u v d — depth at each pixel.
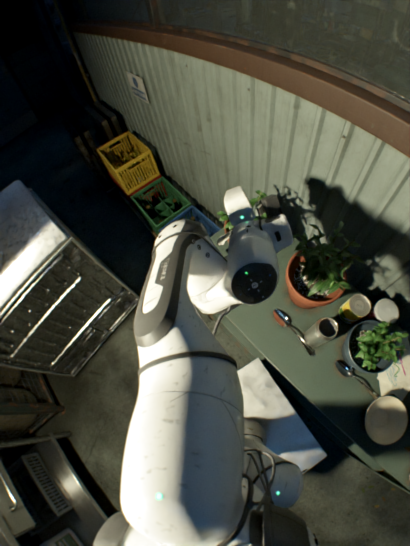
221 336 1.608
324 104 0.540
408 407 0.665
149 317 0.242
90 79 1.872
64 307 1.100
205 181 1.474
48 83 2.854
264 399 0.779
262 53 0.584
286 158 0.804
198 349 0.229
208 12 3.206
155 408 0.177
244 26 2.031
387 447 0.611
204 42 0.657
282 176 0.885
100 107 1.798
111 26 0.960
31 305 0.911
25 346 0.962
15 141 2.932
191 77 0.871
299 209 0.952
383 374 0.723
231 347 1.573
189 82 0.893
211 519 0.120
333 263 0.561
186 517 0.114
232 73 0.705
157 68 1.001
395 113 0.436
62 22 1.283
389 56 3.511
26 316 0.907
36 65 2.527
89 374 1.463
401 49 4.630
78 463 1.170
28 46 2.248
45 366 1.142
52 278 0.958
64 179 2.383
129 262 1.875
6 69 2.222
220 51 0.643
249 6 1.986
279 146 0.806
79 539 0.784
